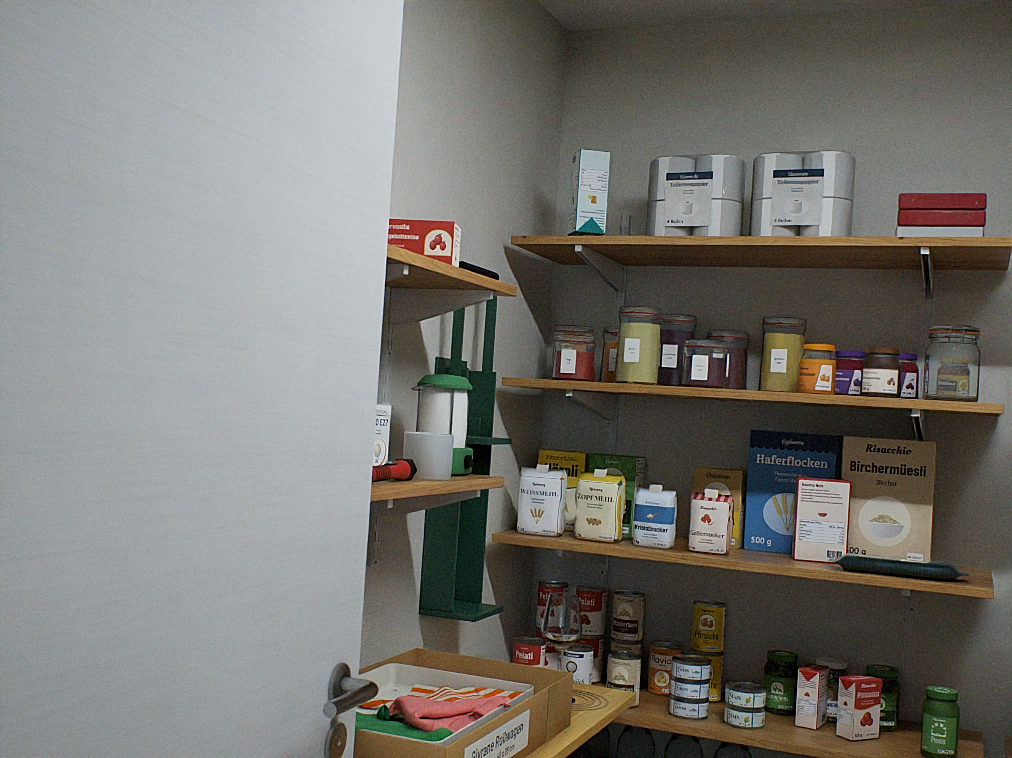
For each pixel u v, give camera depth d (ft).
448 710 5.913
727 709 7.927
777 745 7.589
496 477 6.827
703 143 9.171
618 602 8.781
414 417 7.372
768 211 8.124
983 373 8.306
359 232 4.936
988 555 8.237
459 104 7.759
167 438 3.760
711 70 9.174
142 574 3.675
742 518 8.566
